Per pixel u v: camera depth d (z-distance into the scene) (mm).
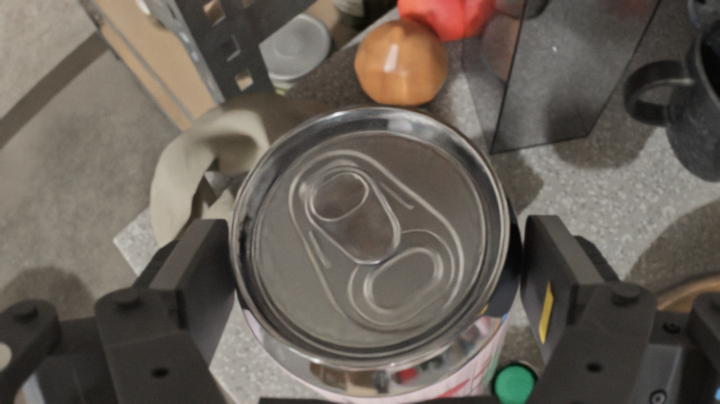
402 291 128
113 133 1418
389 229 133
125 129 1418
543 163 388
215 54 372
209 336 124
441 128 137
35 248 1339
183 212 338
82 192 1374
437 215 134
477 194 134
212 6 364
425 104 408
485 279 127
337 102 413
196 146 323
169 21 384
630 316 91
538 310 128
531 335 353
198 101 784
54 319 95
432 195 135
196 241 127
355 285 131
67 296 1294
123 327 93
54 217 1361
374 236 133
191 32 341
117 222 1341
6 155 1433
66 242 1337
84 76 1483
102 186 1374
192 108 781
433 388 132
